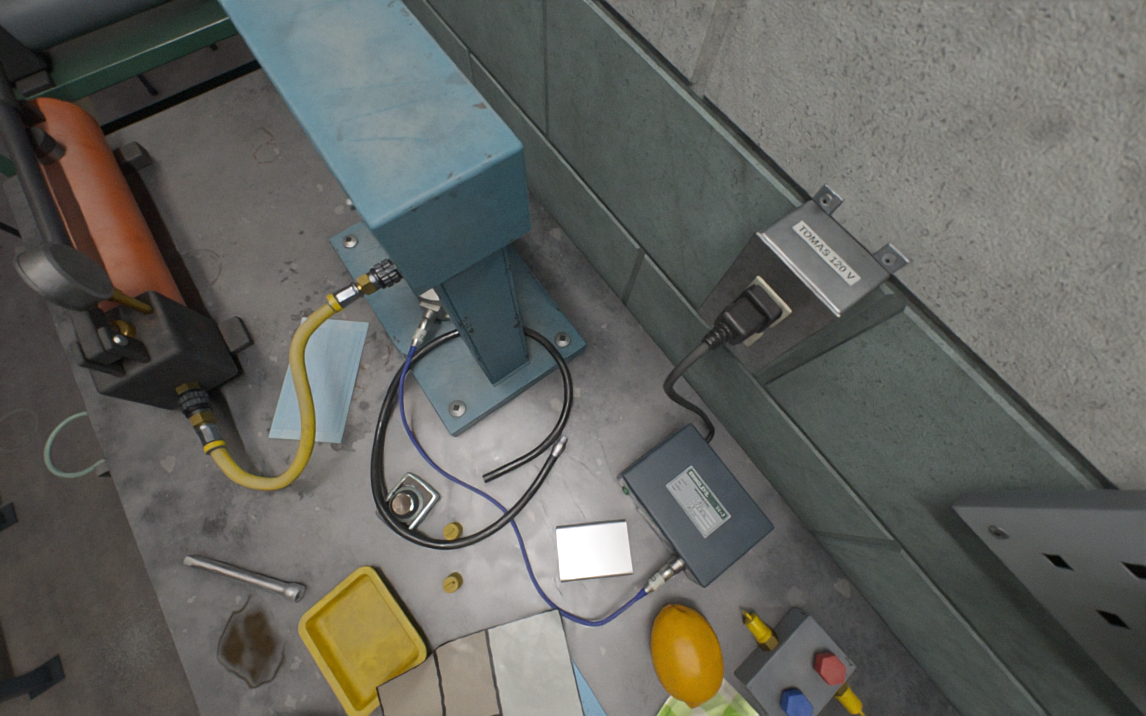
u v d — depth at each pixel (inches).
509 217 10.21
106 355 17.27
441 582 20.18
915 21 7.27
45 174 22.23
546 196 25.80
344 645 19.19
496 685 18.81
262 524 20.84
